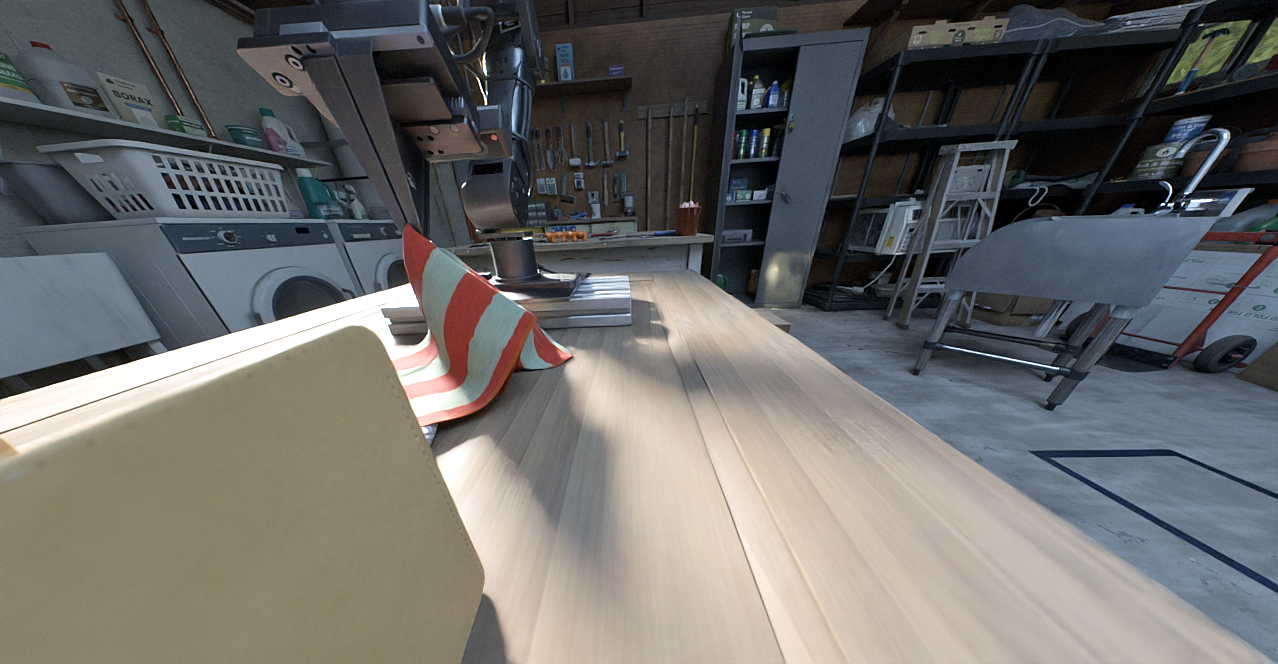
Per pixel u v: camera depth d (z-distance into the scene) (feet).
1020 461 3.273
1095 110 7.160
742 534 0.398
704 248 9.455
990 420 3.921
